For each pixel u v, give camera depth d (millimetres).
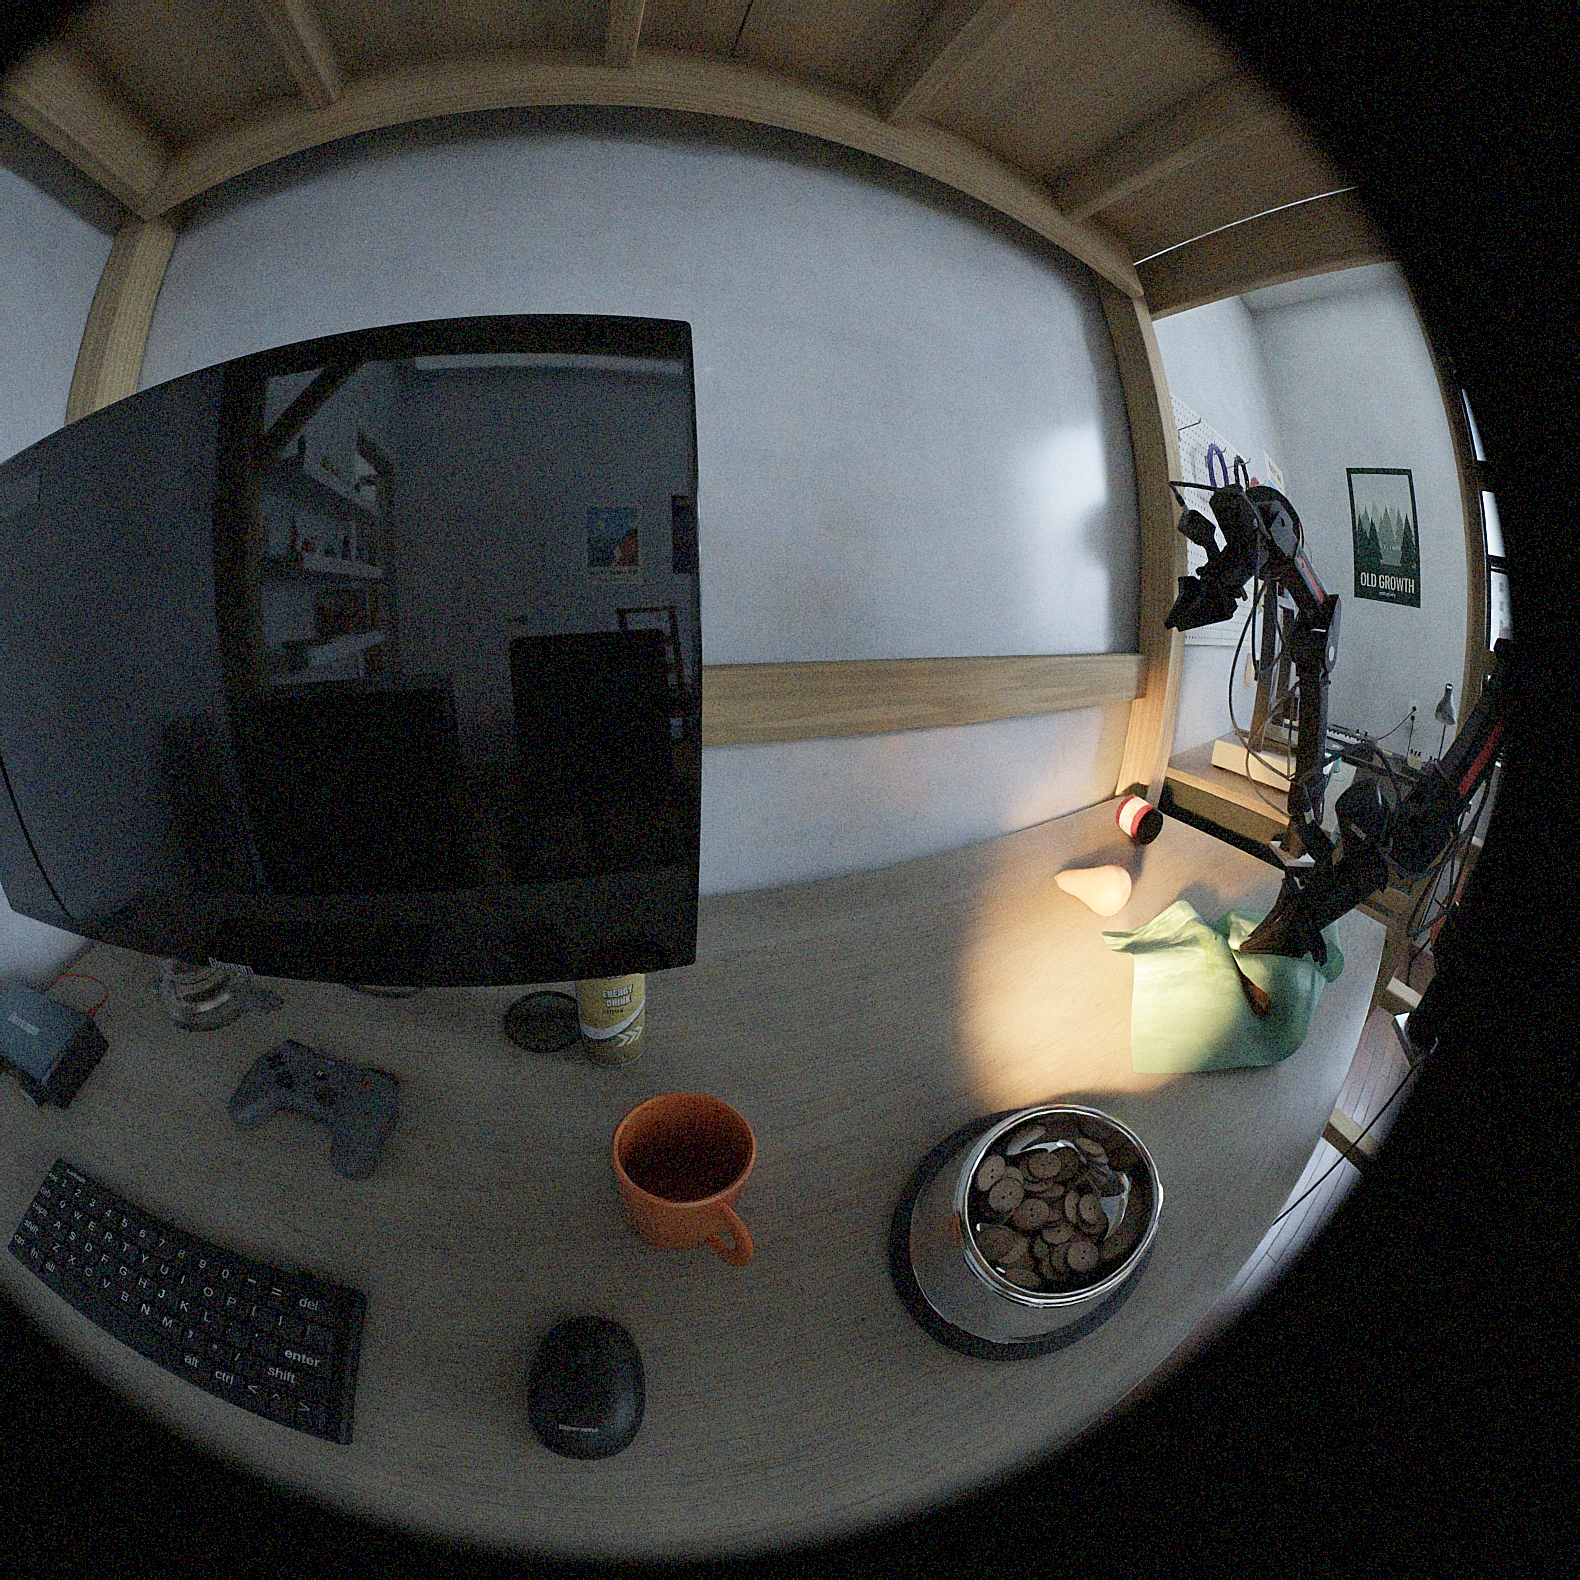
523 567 218
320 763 215
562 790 239
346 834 223
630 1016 336
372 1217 178
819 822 654
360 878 228
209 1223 116
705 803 629
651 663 236
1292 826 303
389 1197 199
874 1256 148
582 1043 359
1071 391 584
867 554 595
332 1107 246
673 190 475
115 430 157
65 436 145
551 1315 129
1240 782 531
